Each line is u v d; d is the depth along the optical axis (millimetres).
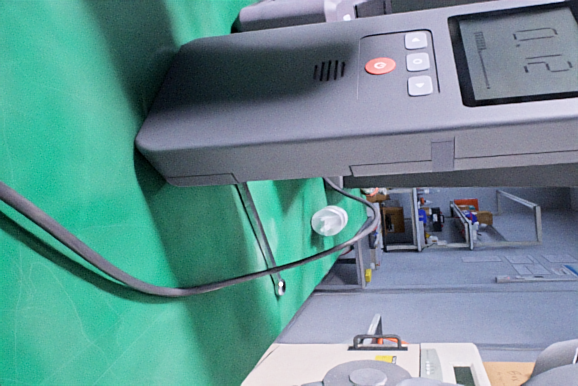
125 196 166
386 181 471
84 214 146
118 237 161
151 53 191
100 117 157
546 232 5411
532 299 3015
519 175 399
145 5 190
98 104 157
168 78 196
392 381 106
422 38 184
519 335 2443
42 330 128
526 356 2191
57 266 134
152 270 179
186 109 179
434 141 155
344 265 4375
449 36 181
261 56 195
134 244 169
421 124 151
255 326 277
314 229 433
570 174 377
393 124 153
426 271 3932
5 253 118
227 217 250
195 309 209
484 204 7432
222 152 165
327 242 498
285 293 339
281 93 176
